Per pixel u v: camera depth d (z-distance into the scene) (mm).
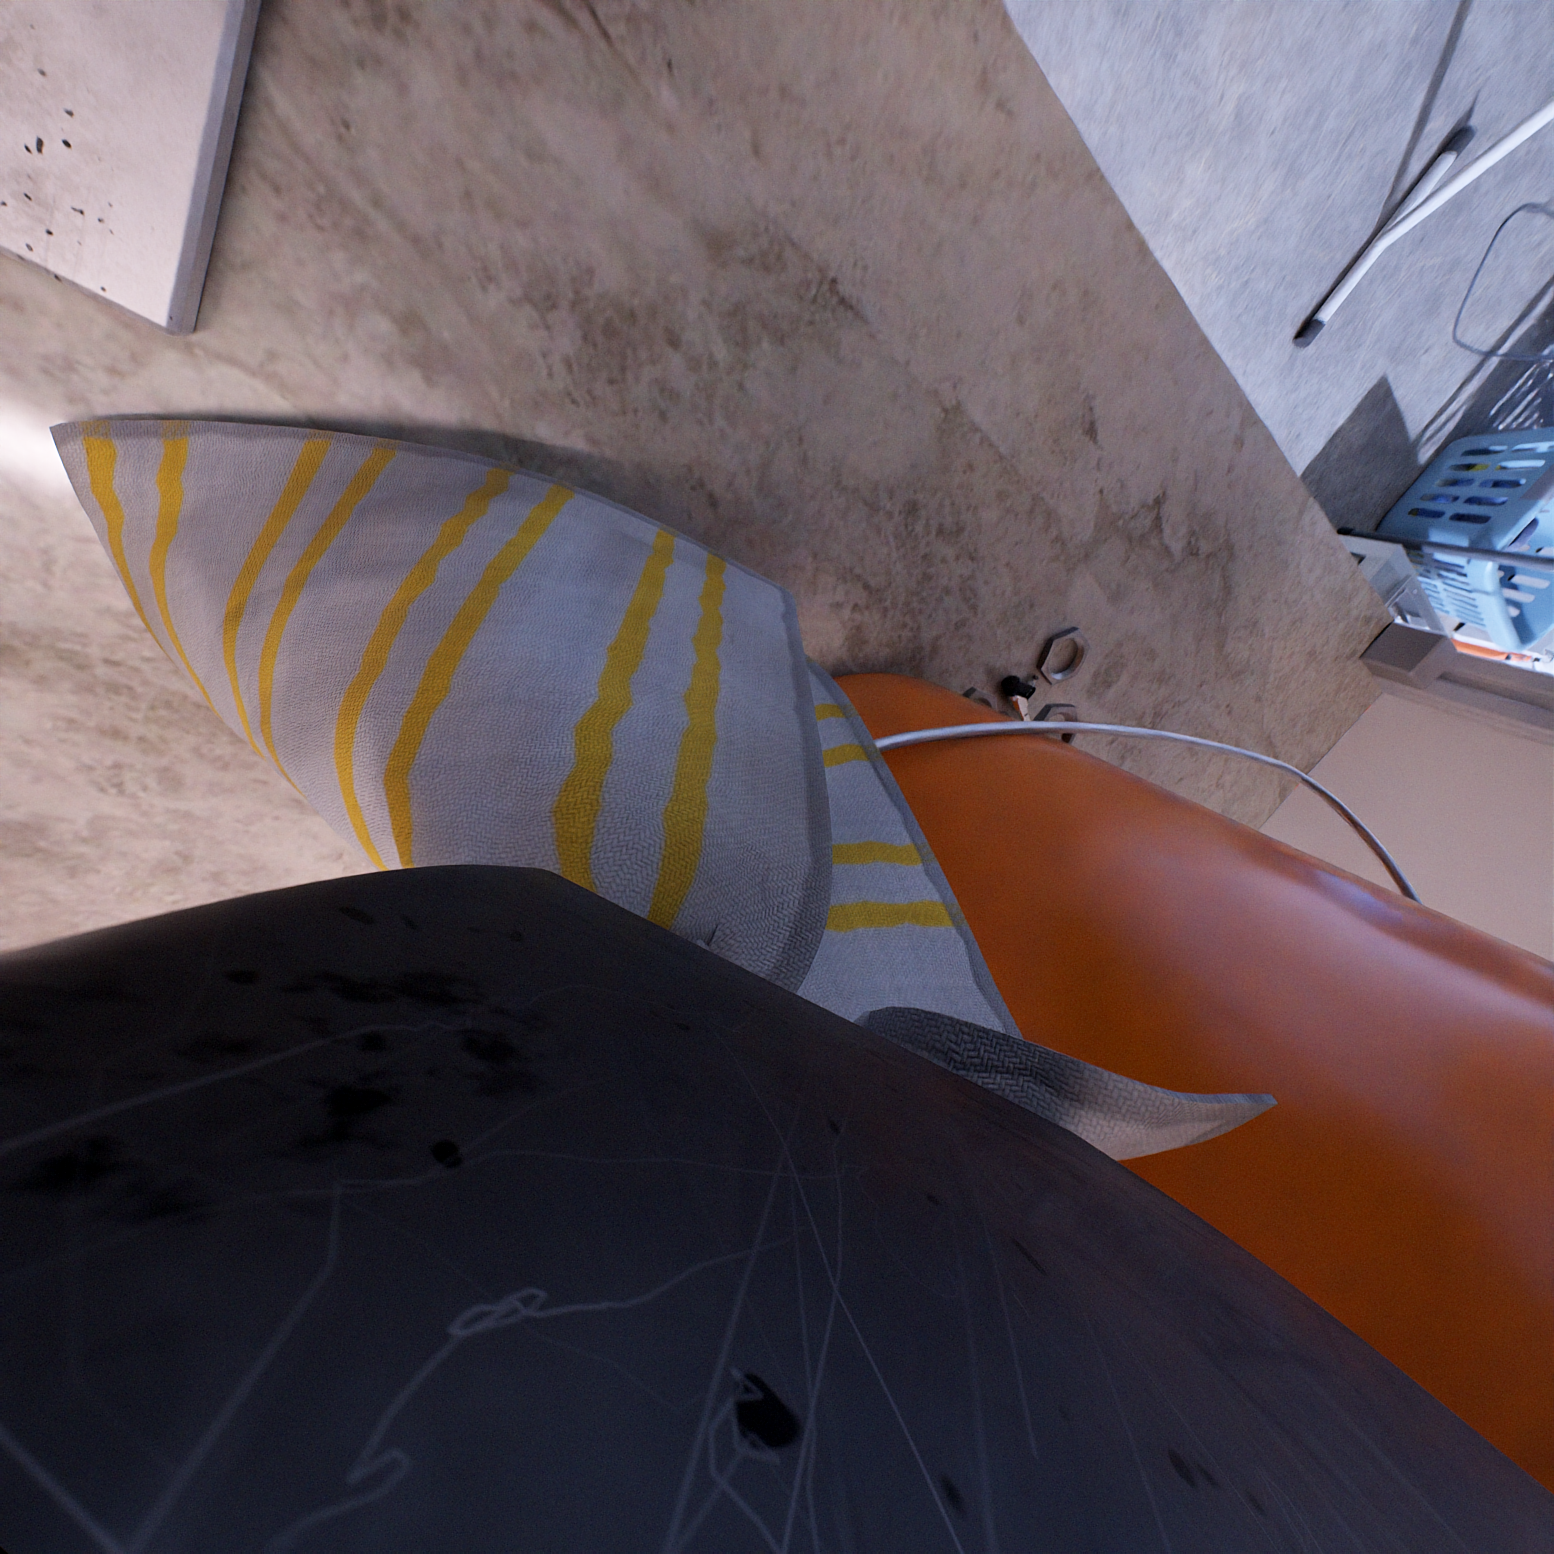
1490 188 1264
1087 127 928
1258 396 1297
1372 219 1195
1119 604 282
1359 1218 70
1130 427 238
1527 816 354
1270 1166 76
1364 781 410
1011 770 160
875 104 160
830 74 154
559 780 74
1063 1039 95
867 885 106
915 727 187
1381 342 1353
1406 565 1351
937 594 241
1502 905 352
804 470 199
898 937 99
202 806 179
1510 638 1656
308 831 194
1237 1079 84
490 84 134
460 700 85
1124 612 286
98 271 120
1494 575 1467
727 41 145
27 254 116
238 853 189
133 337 132
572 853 68
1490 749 372
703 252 161
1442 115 1146
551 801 72
